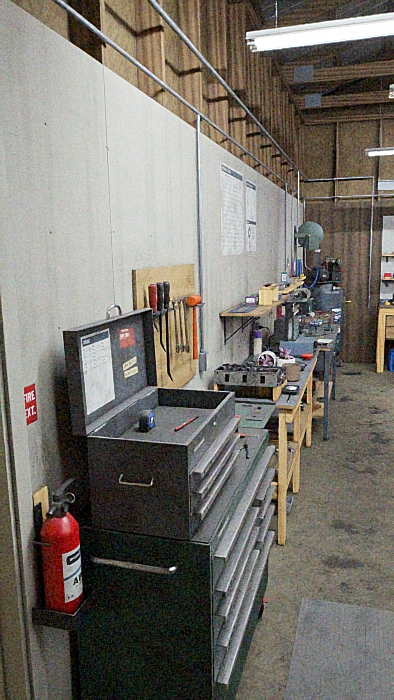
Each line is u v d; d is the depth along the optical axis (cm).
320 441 508.6
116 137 202.7
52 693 171.9
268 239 533.0
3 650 157.2
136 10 244.2
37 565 158.5
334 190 823.6
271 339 538.0
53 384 166.5
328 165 819.8
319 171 824.9
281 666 236.6
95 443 162.5
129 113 213.1
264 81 521.2
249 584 201.0
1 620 155.4
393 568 306.7
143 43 245.9
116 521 165.3
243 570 189.2
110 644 174.2
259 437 245.2
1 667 157.5
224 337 373.8
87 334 172.7
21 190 147.8
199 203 301.2
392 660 238.3
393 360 831.1
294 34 284.7
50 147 160.7
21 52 145.8
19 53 145.0
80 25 190.7
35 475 158.8
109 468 162.7
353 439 512.2
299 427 396.7
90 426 170.8
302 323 646.1
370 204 801.2
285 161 645.1
